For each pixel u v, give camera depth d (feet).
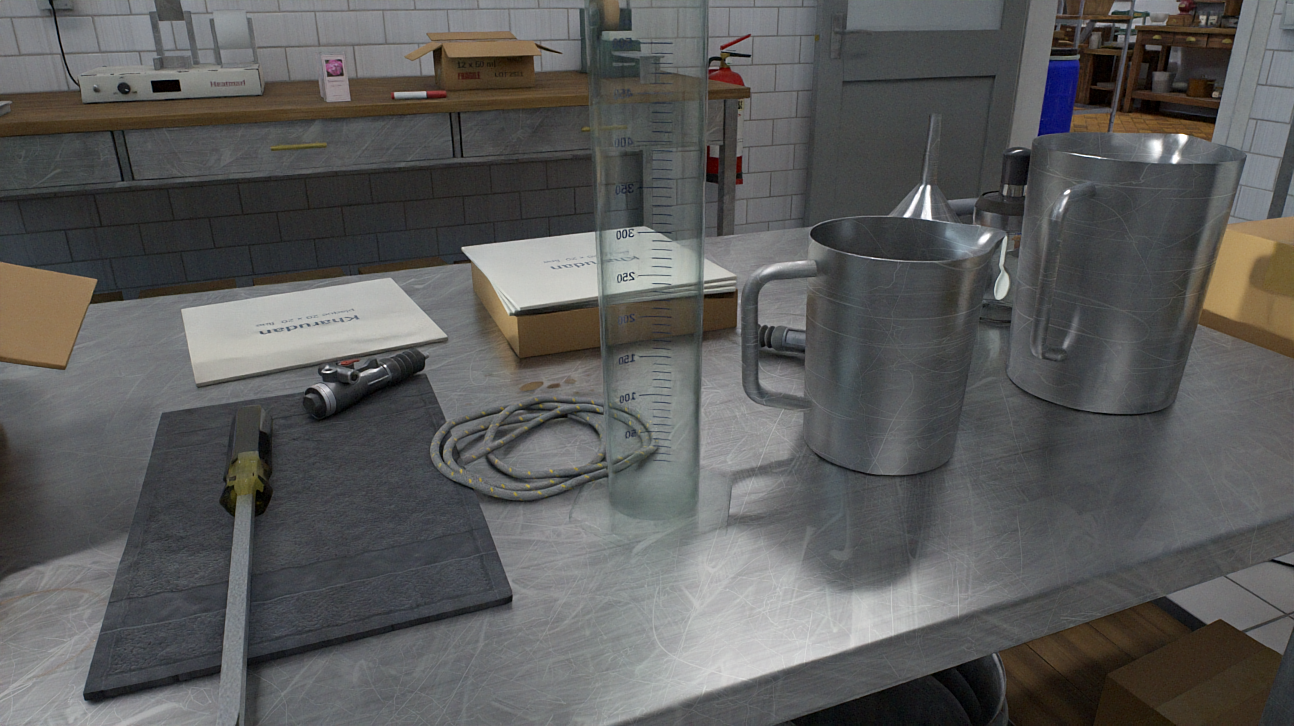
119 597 1.400
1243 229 3.047
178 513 1.638
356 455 1.846
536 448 1.903
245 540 1.450
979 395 2.150
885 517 1.649
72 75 8.117
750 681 1.258
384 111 6.938
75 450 1.894
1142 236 1.869
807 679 1.297
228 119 6.548
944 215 2.902
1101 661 4.496
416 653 1.309
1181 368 2.047
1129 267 1.902
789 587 1.455
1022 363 2.160
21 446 1.911
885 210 11.416
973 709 3.200
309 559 1.504
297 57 8.769
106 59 8.173
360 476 1.766
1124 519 1.638
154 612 1.369
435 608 1.384
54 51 7.998
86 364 2.342
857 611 1.397
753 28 10.450
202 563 1.492
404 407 2.055
